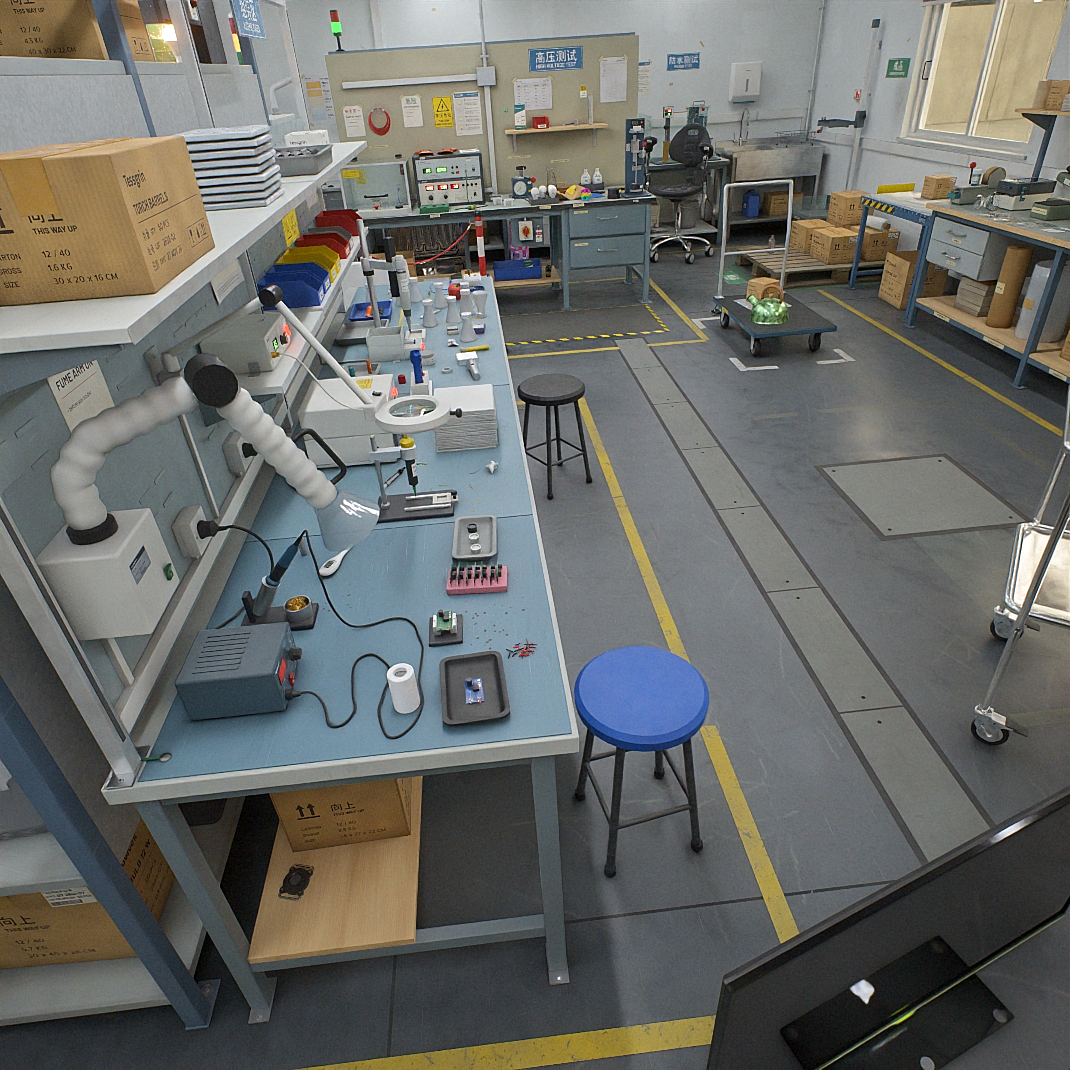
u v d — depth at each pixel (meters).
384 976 1.597
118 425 0.946
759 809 1.897
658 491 3.322
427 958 1.625
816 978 1.107
